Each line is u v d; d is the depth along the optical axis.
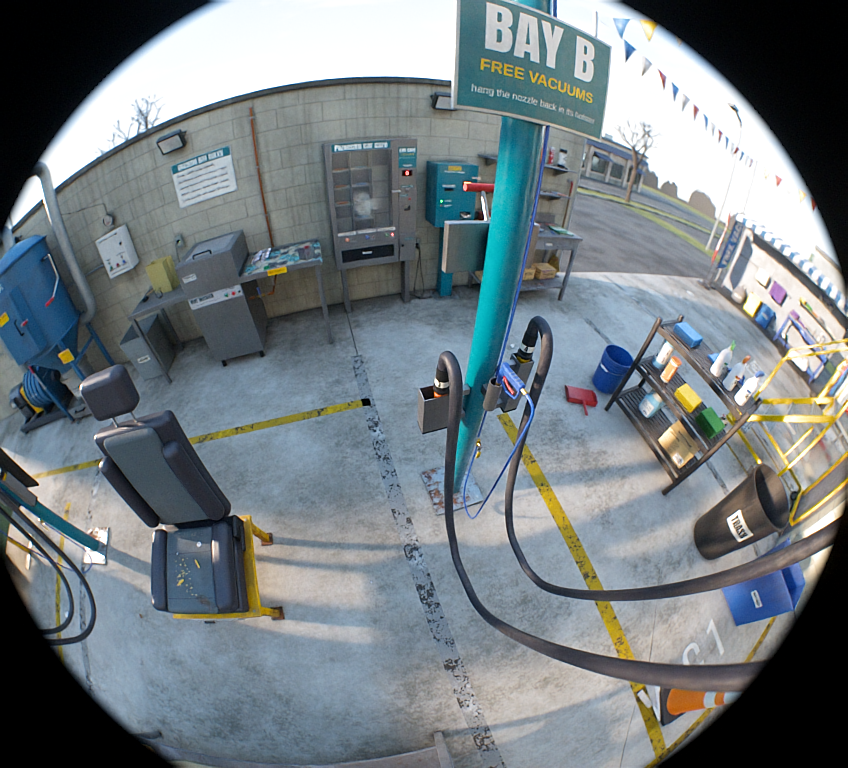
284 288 3.033
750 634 0.788
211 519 1.143
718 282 5.667
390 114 2.010
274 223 2.483
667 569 1.400
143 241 1.987
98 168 1.189
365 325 3.095
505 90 0.406
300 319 3.188
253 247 2.577
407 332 3.017
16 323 0.972
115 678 0.672
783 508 0.900
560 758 0.673
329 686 1.070
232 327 2.395
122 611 1.059
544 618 1.331
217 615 1.029
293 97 1.634
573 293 3.777
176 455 0.928
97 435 0.825
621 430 2.221
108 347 2.515
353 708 0.990
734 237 4.075
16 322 0.968
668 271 5.200
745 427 1.893
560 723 0.854
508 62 0.352
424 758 0.672
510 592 1.458
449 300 3.454
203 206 2.064
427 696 1.058
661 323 1.677
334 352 2.805
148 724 0.533
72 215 1.309
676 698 0.687
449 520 1.431
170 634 1.078
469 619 1.363
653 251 6.165
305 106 1.737
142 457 0.909
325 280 3.136
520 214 0.667
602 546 1.594
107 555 1.298
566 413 2.346
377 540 1.682
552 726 0.850
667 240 7.794
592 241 5.712
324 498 1.852
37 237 0.968
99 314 2.198
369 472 1.992
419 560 1.604
